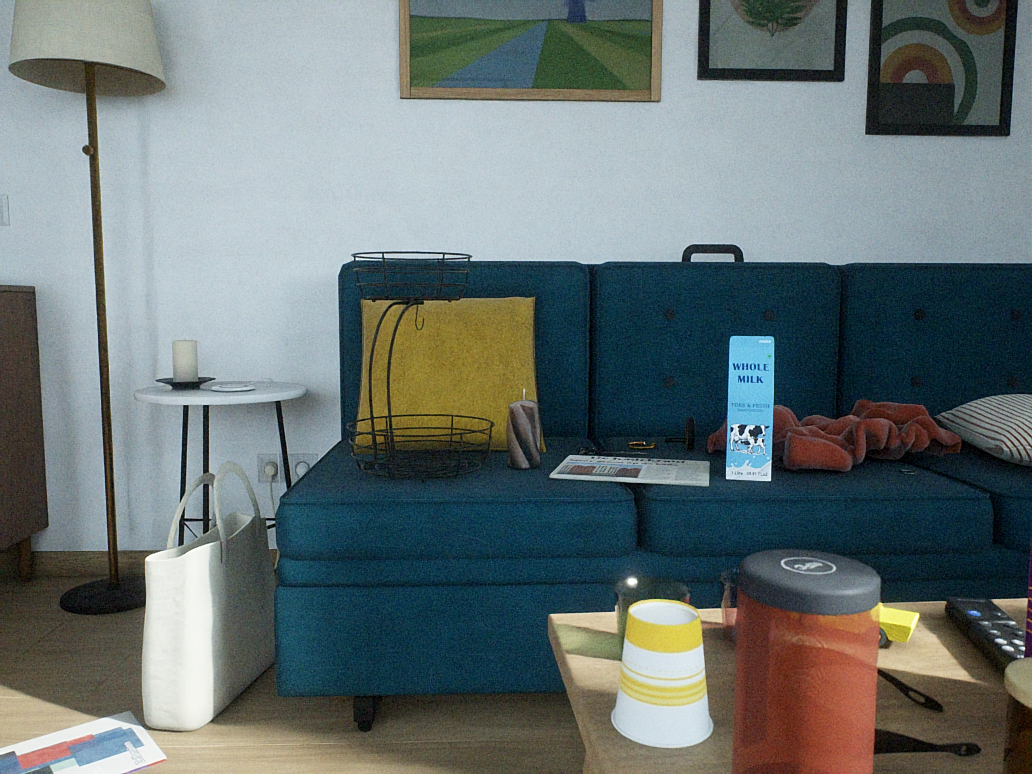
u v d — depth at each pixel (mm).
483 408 1794
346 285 2015
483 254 2257
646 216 2265
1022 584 1451
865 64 2248
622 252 2272
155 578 1442
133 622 1958
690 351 2062
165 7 2158
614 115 2234
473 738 1437
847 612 479
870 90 2239
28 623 1950
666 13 2213
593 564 1418
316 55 2186
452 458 1666
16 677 1667
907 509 1431
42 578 2271
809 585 483
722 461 1711
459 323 1898
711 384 2072
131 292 2228
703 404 2077
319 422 2285
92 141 2002
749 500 1423
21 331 2145
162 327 2241
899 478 1546
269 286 2241
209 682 1466
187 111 2186
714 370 2069
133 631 1904
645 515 1433
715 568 1428
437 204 2238
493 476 1555
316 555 1395
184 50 2171
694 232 2275
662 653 622
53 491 2273
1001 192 2300
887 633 799
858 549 1434
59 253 2210
